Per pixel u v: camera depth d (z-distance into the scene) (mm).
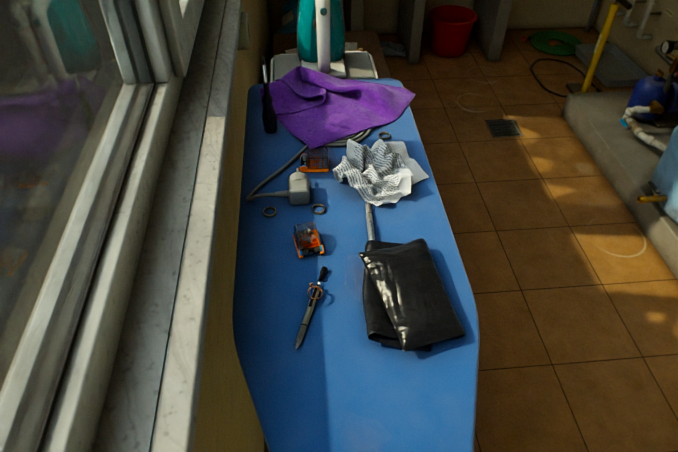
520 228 2109
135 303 594
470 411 632
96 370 494
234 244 1127
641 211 2097
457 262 802
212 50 1033
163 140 788
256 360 681
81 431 454
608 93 2620
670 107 2365
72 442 436
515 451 1476
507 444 1490
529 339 1739
